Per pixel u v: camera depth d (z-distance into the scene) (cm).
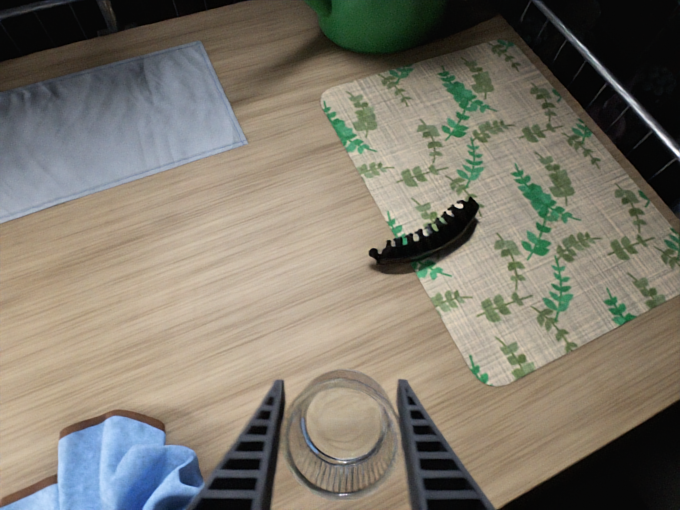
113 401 43.1
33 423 41.8
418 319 48.5
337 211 53.8
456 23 70.0
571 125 61.9
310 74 63.3
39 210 51.4
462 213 51.8
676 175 92.6
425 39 66.3
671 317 50.3
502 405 45.0
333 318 48.0
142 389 43.7
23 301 46.8
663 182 91.6
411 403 18.9
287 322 47.5
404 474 41.8
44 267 48.6
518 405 45.1
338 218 53.4
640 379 47.0
